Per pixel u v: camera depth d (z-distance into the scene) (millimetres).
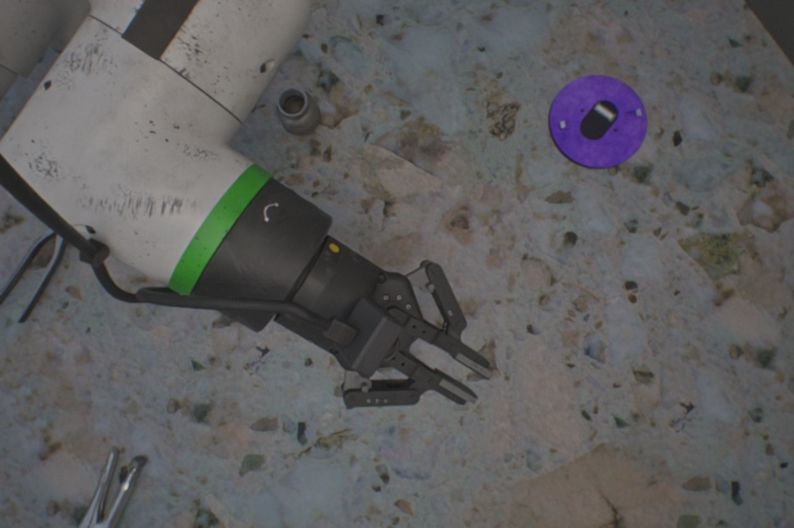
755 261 572
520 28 610
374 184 589
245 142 598
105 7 243
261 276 268
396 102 601
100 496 538
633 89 598
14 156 241
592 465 548
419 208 585
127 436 559
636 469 547
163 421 561
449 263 577
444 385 344
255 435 557
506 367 562
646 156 588
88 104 238
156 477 553
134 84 241
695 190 583
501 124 596
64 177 240
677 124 592
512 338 566
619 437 551
